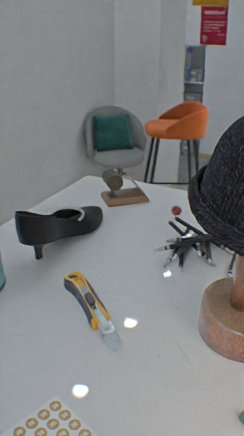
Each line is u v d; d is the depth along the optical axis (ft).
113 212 2.619
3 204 6.064
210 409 1.179
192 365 1.367
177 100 9.418
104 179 2.710
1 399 1.209
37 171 6.707
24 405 1.192
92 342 1.485
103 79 8.063
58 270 1.962
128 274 1.934
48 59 6.224
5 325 1.563
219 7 11.019
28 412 1.166
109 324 1.527
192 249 2.162
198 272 1.947
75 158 7.774
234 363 1.367
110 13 7.657
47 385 1.277
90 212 2.370
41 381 1.293
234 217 1.091
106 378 1.314
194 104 7.639
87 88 7.569
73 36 6.695
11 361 1.376
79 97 7.383
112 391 1.259
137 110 8.557
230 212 1.102
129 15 7.656
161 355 1.419
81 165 8.054
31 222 1.841
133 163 7.486
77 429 1.104
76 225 2.223
